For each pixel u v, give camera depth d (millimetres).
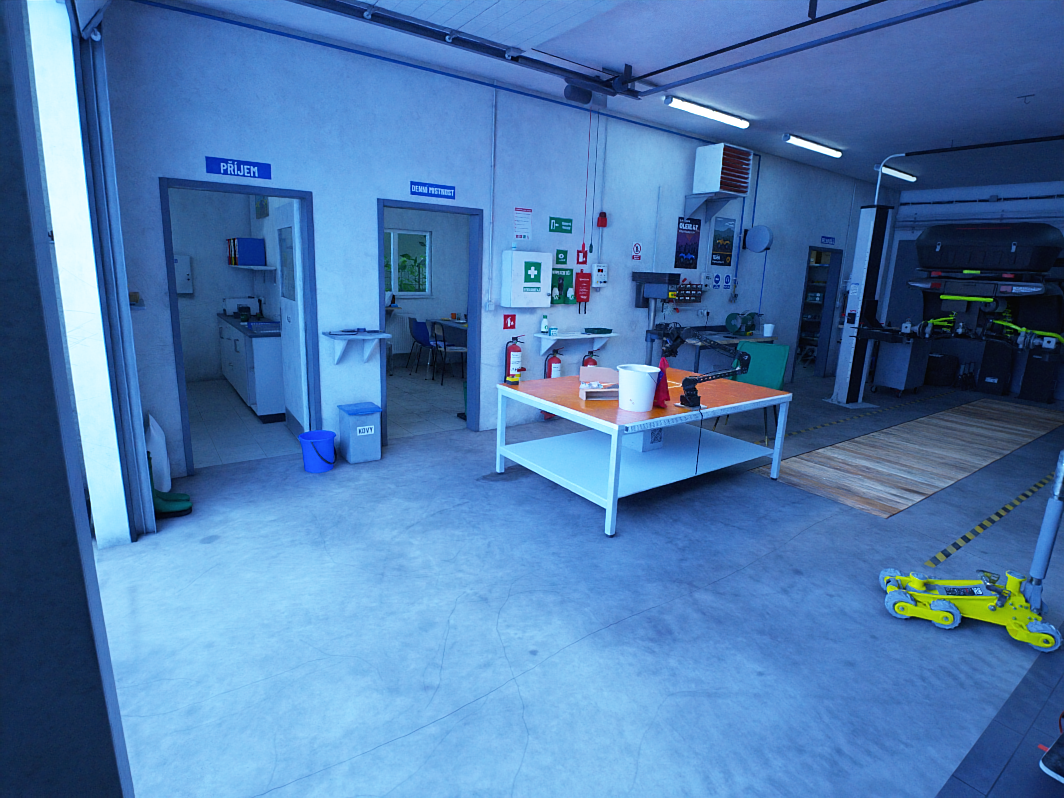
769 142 6679
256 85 3838
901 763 1843
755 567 3105
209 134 3738
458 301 9151
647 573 3006
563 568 3026
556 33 3540
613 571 3014
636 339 6533
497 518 3601
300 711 1980
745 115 5608
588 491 3503
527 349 5649
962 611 2602
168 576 2781
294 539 3218
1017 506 4088
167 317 3811
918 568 3145
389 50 4260
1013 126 5437
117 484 2994
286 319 4943
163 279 3754
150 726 1876
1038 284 4948
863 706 2097
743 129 6148
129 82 3434
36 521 189
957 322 5570
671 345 3620
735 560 3176
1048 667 2331
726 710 2063
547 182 5390
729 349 3587
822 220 8364
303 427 4721
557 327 5817
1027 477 4733
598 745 1890
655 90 4478
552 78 4770
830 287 9057
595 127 5589
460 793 1693
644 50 4076
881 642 2481
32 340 179
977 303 5416
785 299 8193
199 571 2841
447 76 4611
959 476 4707
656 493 4111
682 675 2241
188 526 3312
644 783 1750
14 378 179
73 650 203
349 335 4281
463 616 2573
